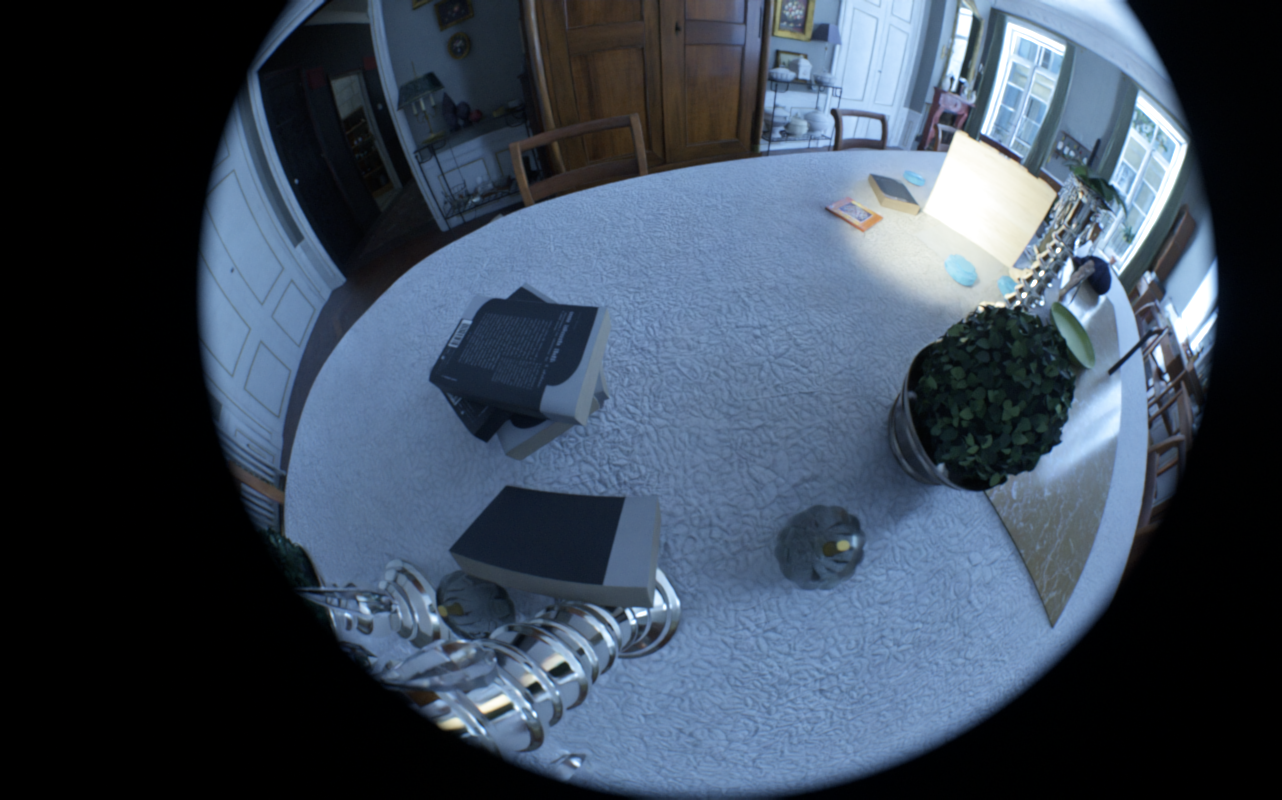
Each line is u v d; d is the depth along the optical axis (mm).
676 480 259
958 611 110
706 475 264
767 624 153
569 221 571
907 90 2993
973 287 464
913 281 469
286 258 717
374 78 1698
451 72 1176
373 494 162
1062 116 1762
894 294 445
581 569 133
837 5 1877
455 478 222
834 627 141
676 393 328
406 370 307
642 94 1548
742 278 462
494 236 542
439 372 193
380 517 145
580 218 578
